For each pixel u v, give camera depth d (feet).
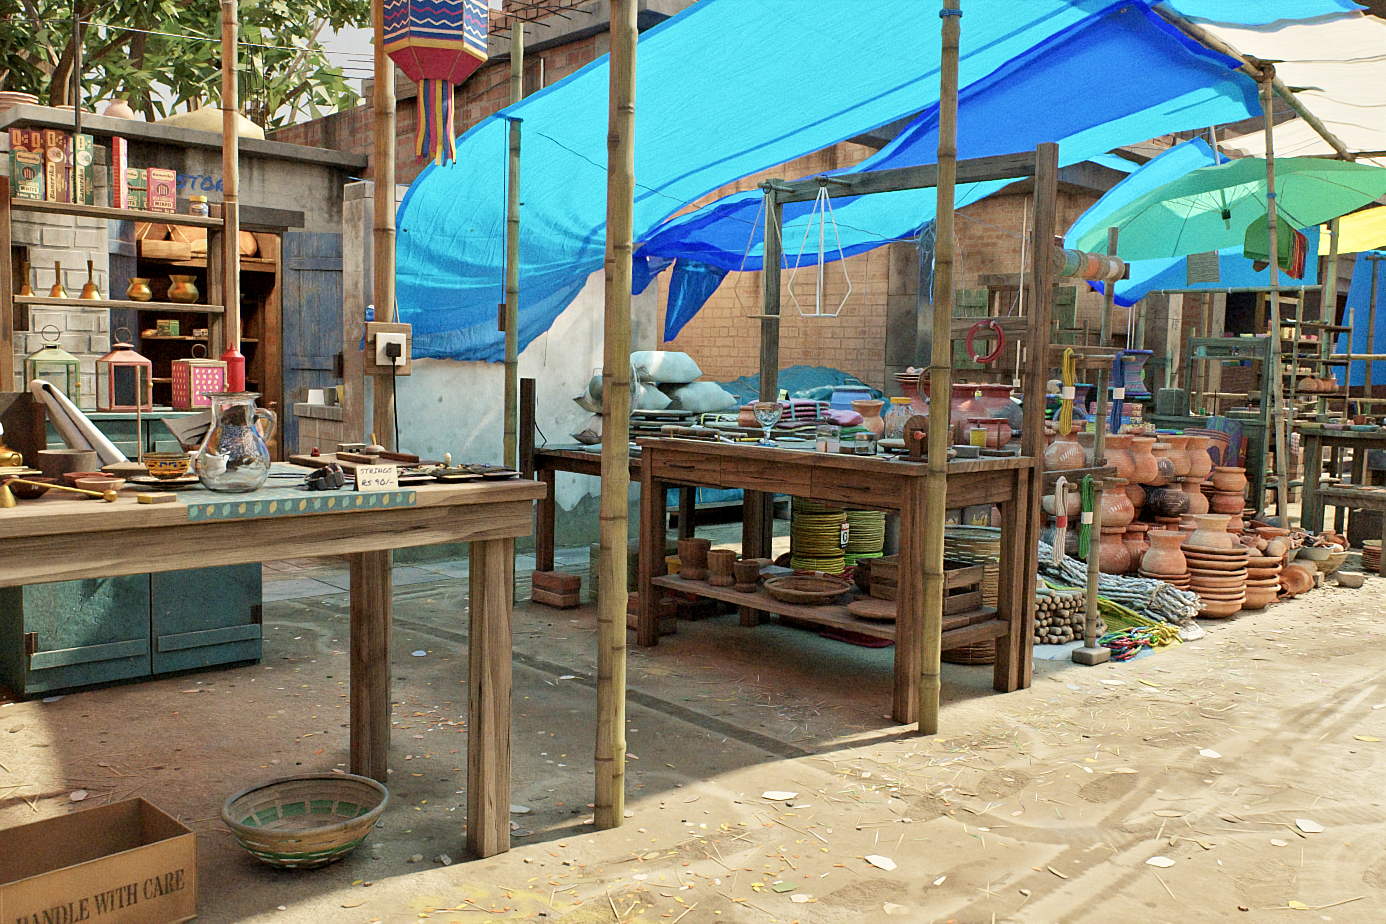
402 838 8.683
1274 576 18.185
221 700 11.989
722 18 13.618
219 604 12.992
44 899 6.729
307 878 7.982
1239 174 19.781
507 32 24.870
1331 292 25.953
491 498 8.000
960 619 12.624
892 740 11.245
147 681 12.602
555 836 8.791
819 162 31.834
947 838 8.942
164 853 7.220
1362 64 17.718
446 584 18.386
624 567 8.819
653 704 12.238
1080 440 18.410
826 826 9.114
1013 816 9.418
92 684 12.223
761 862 8.425
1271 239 18.807
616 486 8.716
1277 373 19.015
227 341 13.466
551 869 8.219
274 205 29.398
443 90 7.560
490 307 20.371
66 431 7.854
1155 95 17.813
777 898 7.863
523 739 11.009
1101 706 12.587
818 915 7.632
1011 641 12.971
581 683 12.962
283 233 29.401
